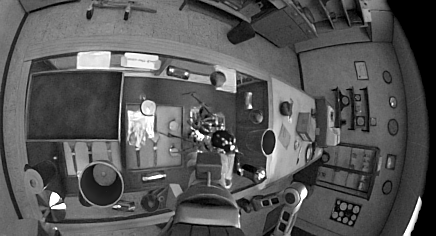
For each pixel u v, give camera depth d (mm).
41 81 237
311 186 2315
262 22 1492
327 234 1812
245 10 1279
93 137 332
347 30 1142
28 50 188
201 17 1407
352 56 1314
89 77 308
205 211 128
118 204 352
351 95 1585
